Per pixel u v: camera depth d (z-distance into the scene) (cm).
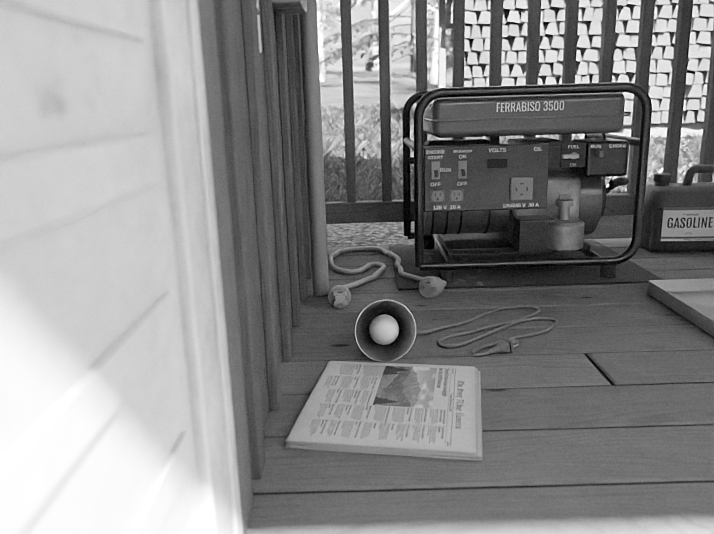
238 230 77.2
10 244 27.7
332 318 149.1
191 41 55.3
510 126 166.5
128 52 42.9
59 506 31.5
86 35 36.3
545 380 113.2
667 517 75.7
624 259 171.7
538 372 116.5
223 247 66.8
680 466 86.0
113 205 39.5
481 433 95.4
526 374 115.8
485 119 165.5
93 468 35.5
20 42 29.1
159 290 48.1
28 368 28.9
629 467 86.1
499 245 183.6
